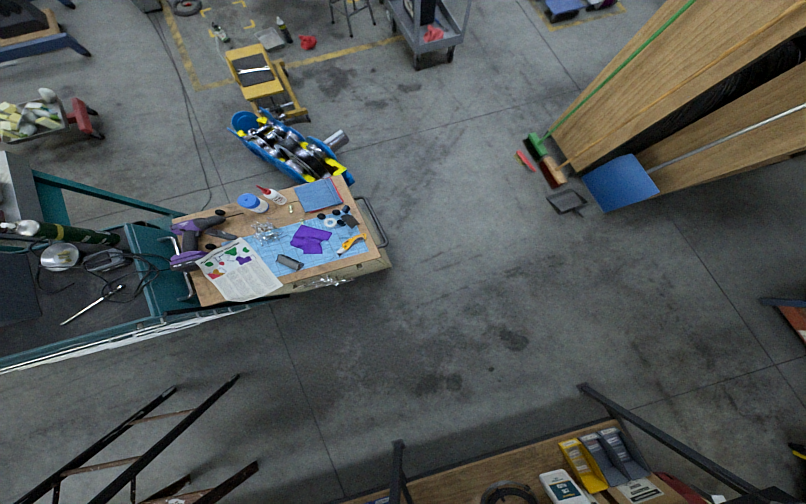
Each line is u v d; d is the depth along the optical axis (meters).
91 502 0.872
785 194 1.789
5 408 1.630
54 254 0.767
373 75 2.005
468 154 1.878
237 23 2.110
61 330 0.742
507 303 1.692
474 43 2.041
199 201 1.849
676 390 1.586
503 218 1.791
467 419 1.577
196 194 1.859
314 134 1.926
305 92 1.989
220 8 2.139
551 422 1.567
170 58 2.057
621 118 1.322
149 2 2.065
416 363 1.637
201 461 1.561
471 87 1.973
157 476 1.551
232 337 1.683
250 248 0.827
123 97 2.007
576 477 1.310
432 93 1.970
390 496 1.170
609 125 1.396
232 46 2.072
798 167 1.821
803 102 0.992
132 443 1.584
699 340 1.634
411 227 1.791
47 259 0.757
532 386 1.603
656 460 1.523
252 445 1.571
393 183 1.849
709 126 1.272
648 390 1.589
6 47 1.888
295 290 1.292
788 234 1.741
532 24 2.063
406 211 1.811
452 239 1.772
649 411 1.569
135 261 0.762
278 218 0.844
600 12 2.072
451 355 1.642
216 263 0.803
